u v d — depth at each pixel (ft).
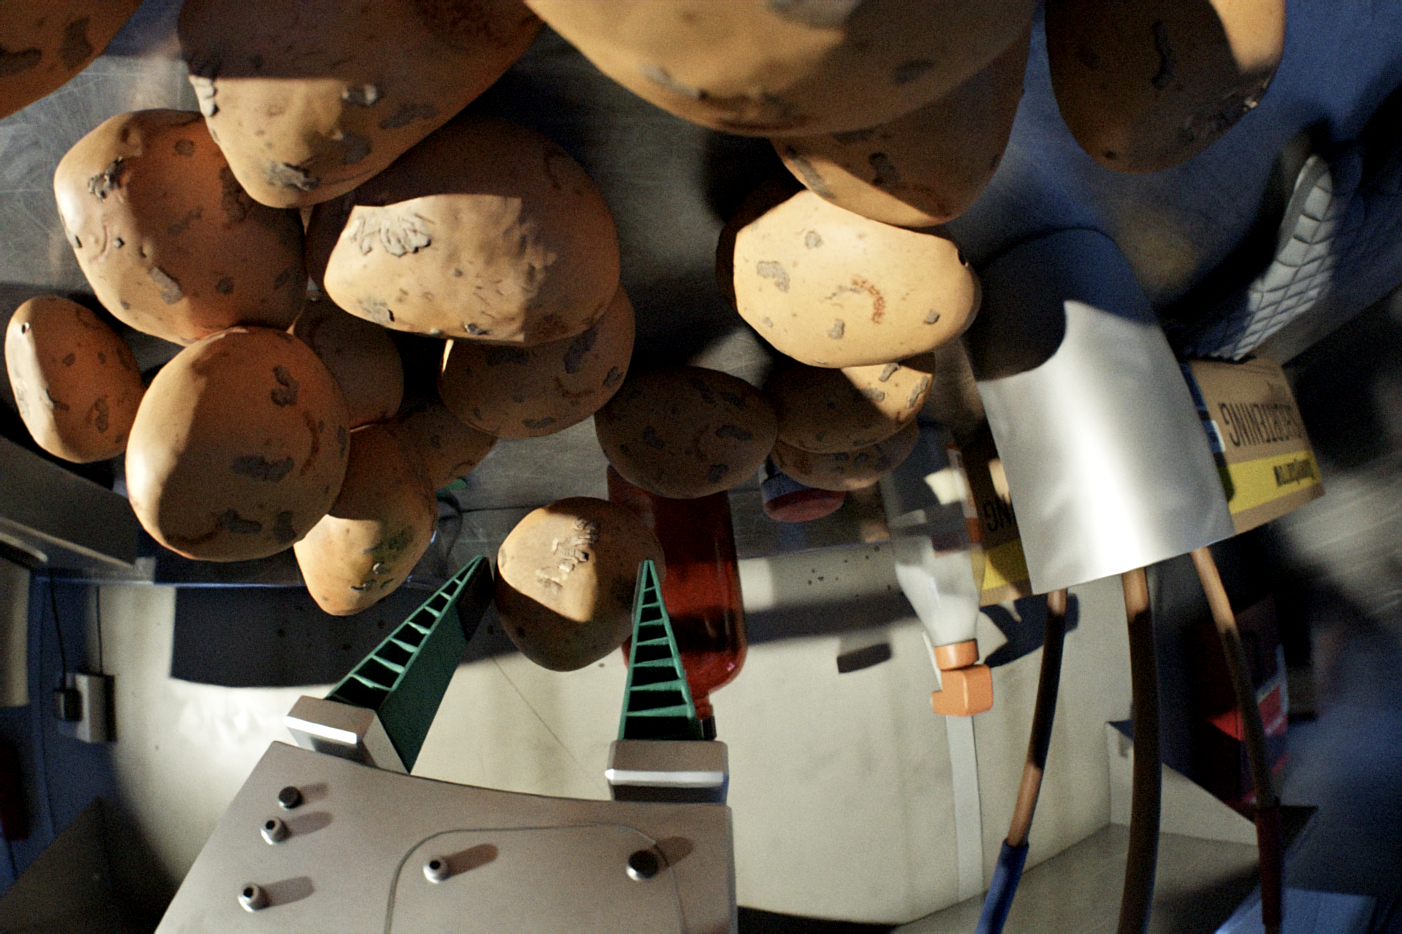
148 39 0.202
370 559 0.597
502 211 0.365
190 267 0.296
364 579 0.613
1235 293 0.643
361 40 0.183
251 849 0.237
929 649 1.369
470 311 0.419
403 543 0.624
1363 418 1.155
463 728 1.424
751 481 1.632
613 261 0.469
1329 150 0.280
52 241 0.320
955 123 0.238
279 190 0.266
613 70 0.170
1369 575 1.103
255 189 0.261
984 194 0.560
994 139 0.252
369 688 0.432
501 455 1.213
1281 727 1.346
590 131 0.456
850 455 0.998
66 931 0.490
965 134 0.244
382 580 0.638
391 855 0.264
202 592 1.425
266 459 0.331
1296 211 0.404
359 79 0.205
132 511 1.019
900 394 0.765
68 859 0.722
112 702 1.190
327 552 0.575
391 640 0.493
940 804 1.464
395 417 0.732
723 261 0.537
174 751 1.198
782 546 1.651
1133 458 0.509
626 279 0.689
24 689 0.620
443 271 0.378
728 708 1.535
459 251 0.368
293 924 0.197
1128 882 0.335
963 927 1.157
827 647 1.630
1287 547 1.673
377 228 0.352
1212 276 0.683
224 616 1.413
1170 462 0.483
